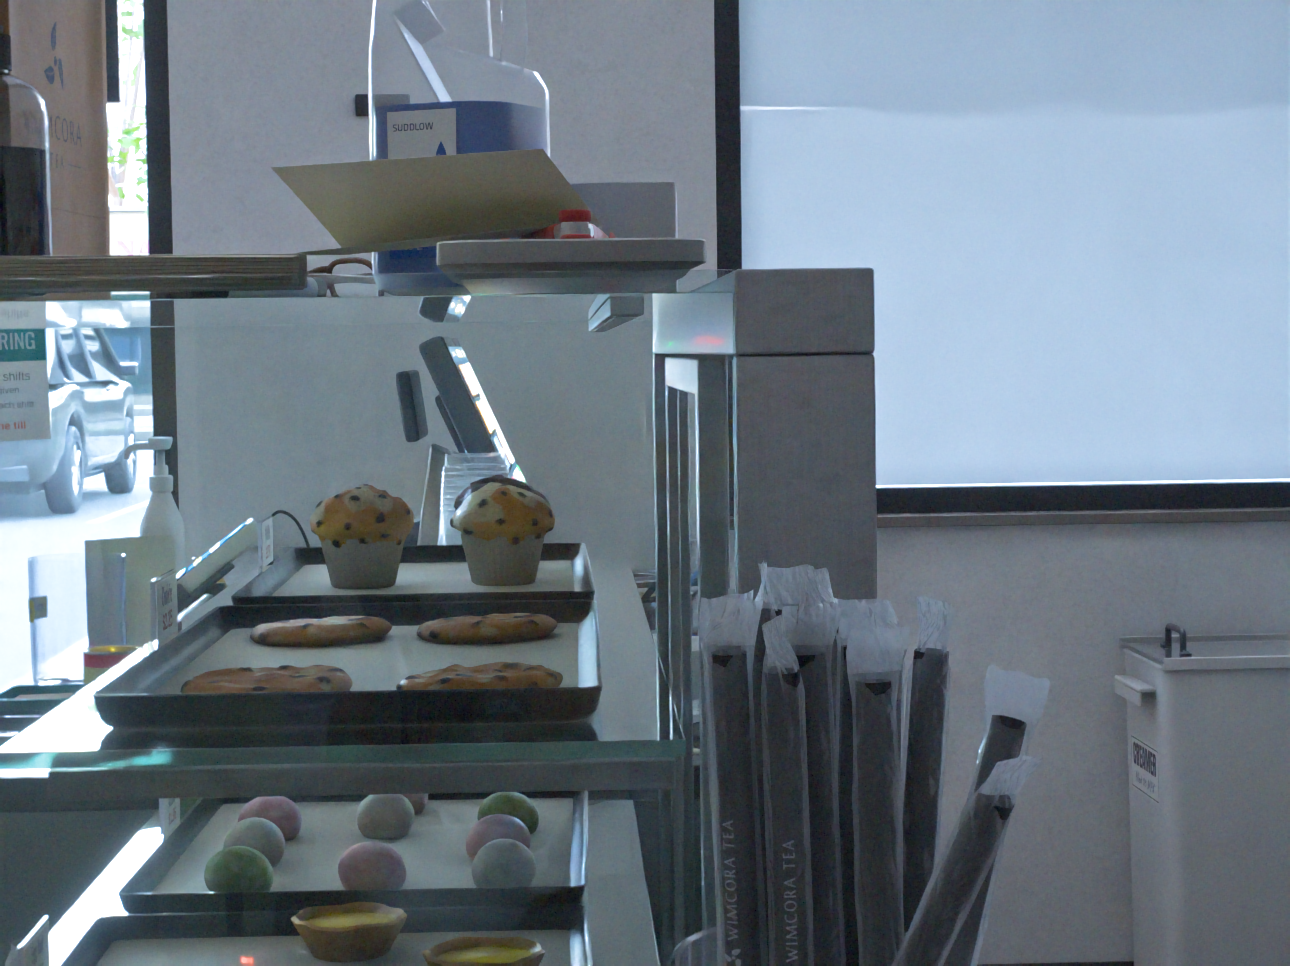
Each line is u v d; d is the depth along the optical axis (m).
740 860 0.803
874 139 4.648
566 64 4.541
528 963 1.394
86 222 1.610
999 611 4.617
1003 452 4.686
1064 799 4.639
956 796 4.633
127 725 1.154
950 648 4.618
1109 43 4.652
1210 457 4.698
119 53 4.565
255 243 4.540
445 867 1.757
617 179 4.554
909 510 4.643
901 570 4.608
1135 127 4.662
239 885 1.660
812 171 4.647
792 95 4.639
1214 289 4.682
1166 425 4.693
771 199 4.648
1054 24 4.647
